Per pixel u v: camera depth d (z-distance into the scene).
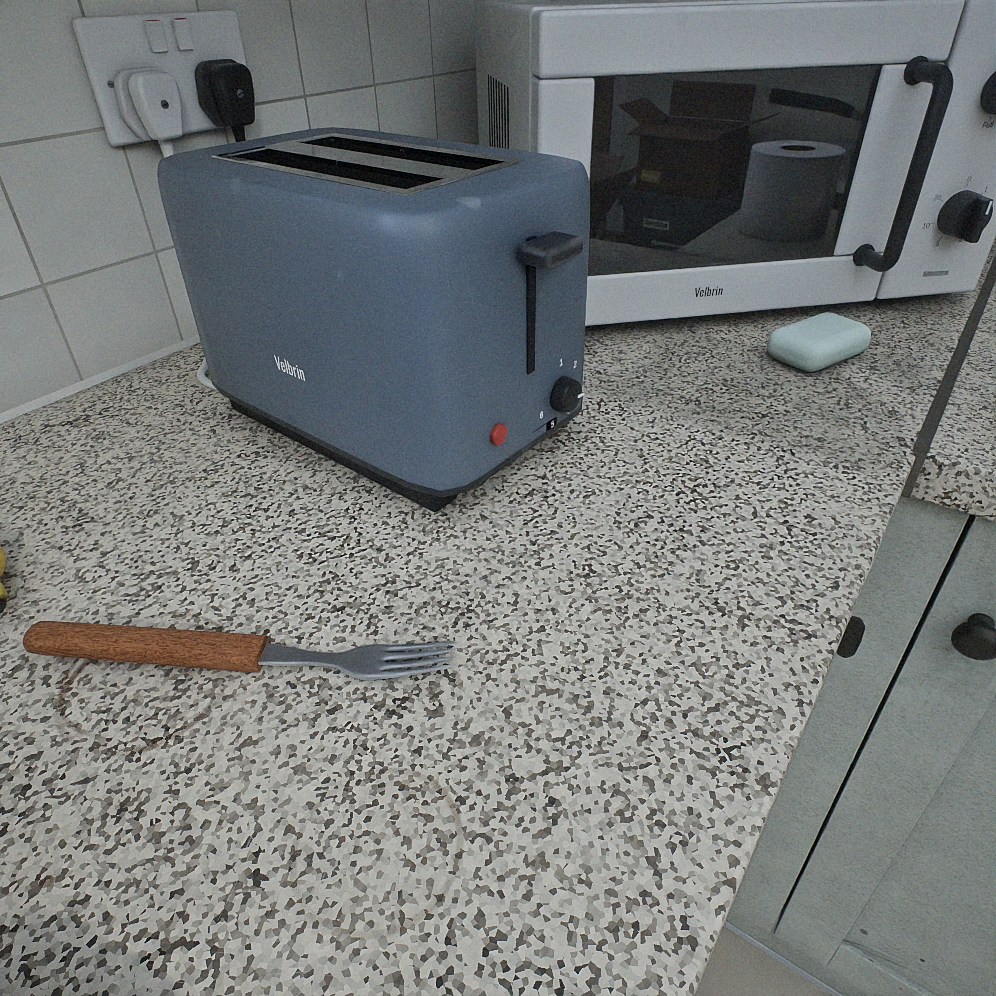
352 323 0.398
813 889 0.843
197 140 0.623
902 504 0.548
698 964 0.245
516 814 0.290
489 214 0.365
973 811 0.662
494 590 0.397
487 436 0.431
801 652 0.356
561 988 0.240
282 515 0.458
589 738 0.318
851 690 0.665
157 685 0.348
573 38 0.522
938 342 0.650
